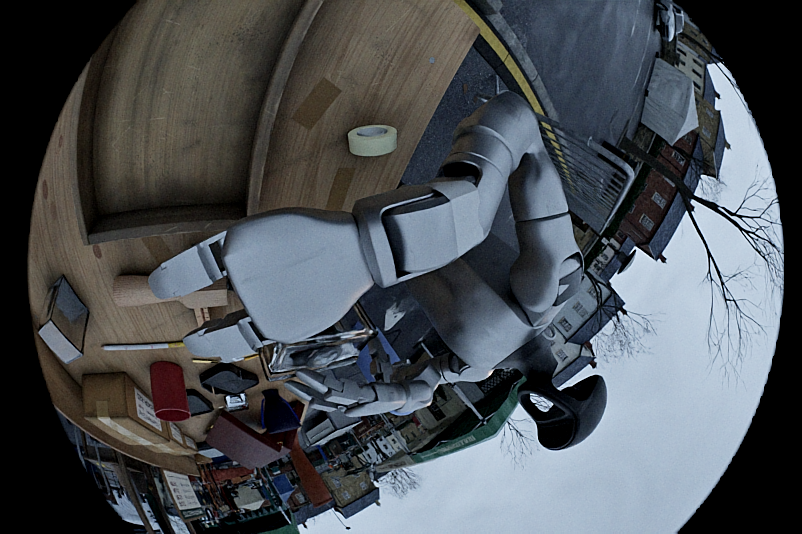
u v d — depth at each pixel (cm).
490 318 27.5
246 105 14.5
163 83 7.1
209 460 58.7
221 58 9.6
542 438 25.5
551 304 21.1
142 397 20.5
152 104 7.6
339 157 25.5
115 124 5.2
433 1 14.7
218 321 12.9
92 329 9.9
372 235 12.1
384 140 21.6
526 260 22.7
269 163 20.7
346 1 11.6
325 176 26.2
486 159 16.1
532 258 22.0
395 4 13.8
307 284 12.1
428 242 13.2
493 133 16.2
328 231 11.8
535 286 22.0
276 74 12.0
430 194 13.3
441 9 15.9
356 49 16.7
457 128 18.2
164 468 26.8
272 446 48.0
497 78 114.1
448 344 38.4
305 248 11.4
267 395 51.7
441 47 20.5
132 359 18.3
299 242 11.2
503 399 572.7
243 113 14.9
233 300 28.9
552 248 20.2
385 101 23.3
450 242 13.8
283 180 23.1
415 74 22.2
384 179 32.0
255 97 14.5
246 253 10.4
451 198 13.2
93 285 9.4
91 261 8.5
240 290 10.9
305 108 18.9
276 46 12.0
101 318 11.5
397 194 13.3
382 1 13.0
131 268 14.3
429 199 12.9
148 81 5.6
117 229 9.1
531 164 20.2
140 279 14.7
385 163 30.1
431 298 36.7
